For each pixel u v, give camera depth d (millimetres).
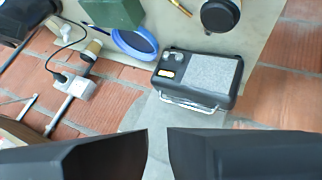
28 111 809
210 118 607
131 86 755
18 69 951
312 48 666
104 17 485
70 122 738
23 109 811
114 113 717
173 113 642
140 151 86
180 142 64
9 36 229
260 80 652
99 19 504
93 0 439
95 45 750
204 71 486
